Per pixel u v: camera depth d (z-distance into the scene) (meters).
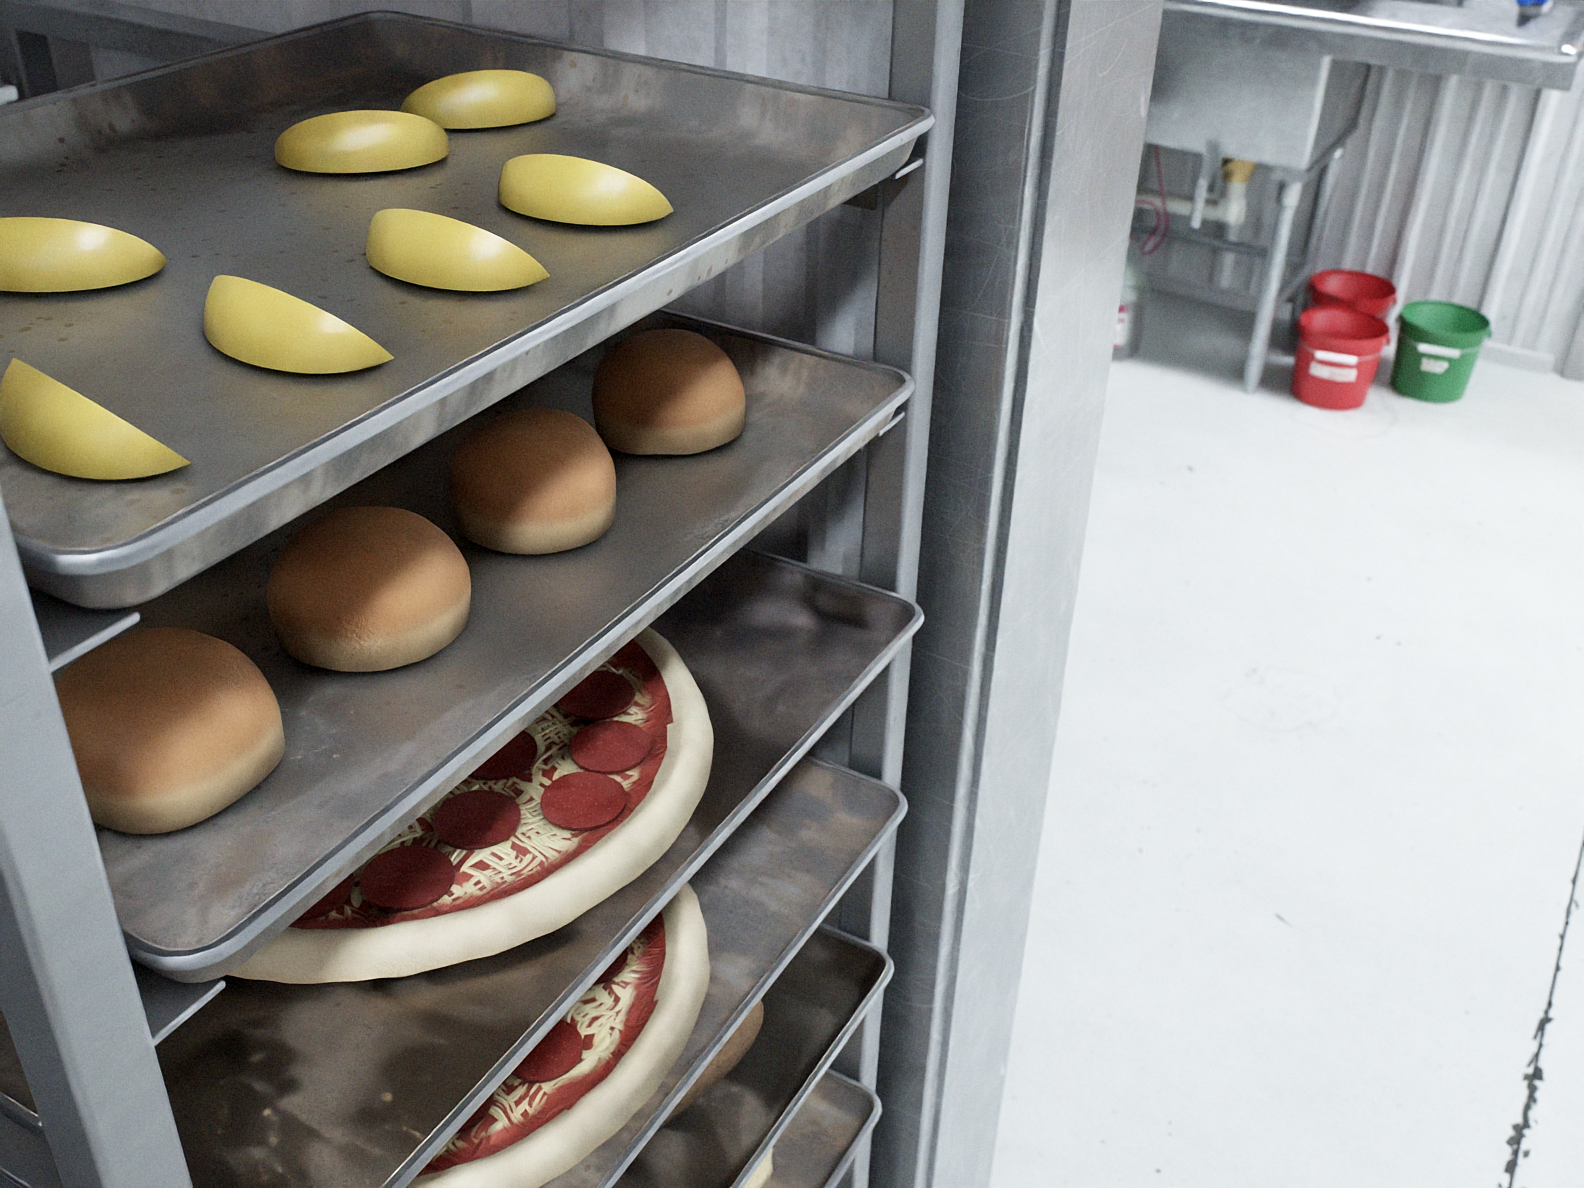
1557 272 3.888
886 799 0.892
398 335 0.527
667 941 0.797
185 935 0.466
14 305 0.539
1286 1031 2.128
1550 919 2.326
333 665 0.573
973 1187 1.309
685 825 0.704
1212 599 3.048
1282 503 3.383
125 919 0.470
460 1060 0.589
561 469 0.638
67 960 0.392
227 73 0.742
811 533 0.941
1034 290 0.798
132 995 0.416
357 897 0.645
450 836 0.675
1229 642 2.924
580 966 0.631
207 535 0.388
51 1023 0.396
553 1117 0.706
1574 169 3.767
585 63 0.766
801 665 0.812
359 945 0.613
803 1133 1.025
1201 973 2.214
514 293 0.561
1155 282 4.403
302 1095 0.573
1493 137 3.820
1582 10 3.531
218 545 0.394
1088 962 2.226
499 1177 0.675
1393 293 3.959
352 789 0.524
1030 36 0.718
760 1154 0.830
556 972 0.627
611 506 0.661
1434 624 2.995
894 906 1.027
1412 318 3.898
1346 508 3.372
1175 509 3.347
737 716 0.773
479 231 0.551
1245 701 2.767
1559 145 3.760
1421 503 3.400
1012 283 0.780
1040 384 0.845
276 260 0.581
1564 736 2.707
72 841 0.382
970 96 0.745
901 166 0.702
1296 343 4.121
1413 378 3.821
